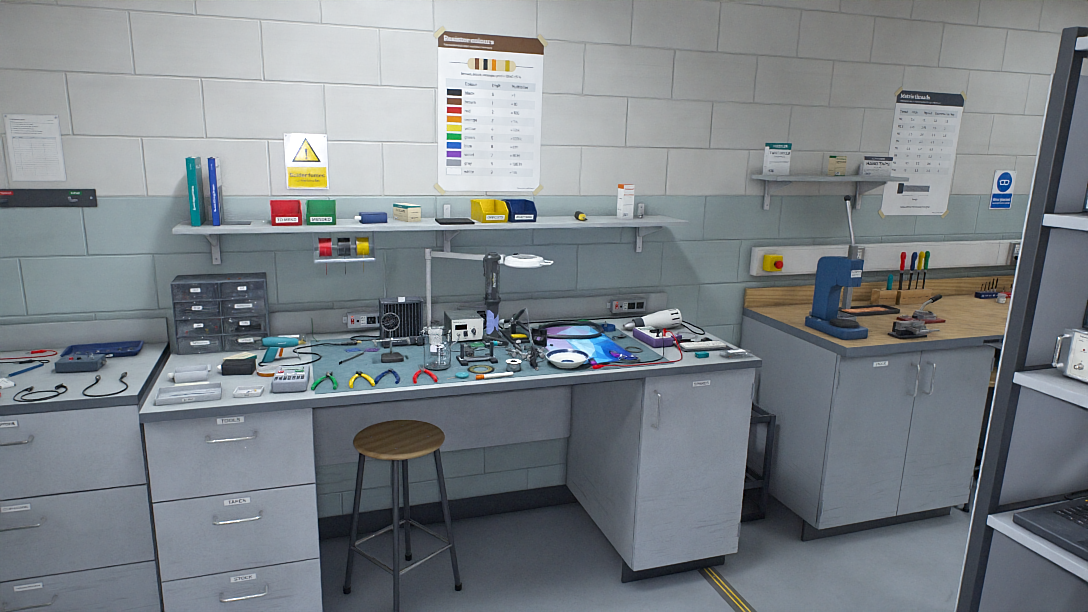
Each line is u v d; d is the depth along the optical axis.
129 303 2.568
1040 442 1.578
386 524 3.076
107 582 2.191
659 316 2.924
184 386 2.120
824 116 3.315
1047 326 1.501
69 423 2.056
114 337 2.556
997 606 1.661
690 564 2.841
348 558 2.621
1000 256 3.799
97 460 2.103
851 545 3.057
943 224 3.689
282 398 2.092
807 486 3.029
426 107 2.741
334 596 2.636
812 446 2.986
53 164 2.398
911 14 3.339
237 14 2.471
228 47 2.485
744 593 2.713
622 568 2.751
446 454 3.096
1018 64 3.607
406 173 2.773
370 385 2.212
